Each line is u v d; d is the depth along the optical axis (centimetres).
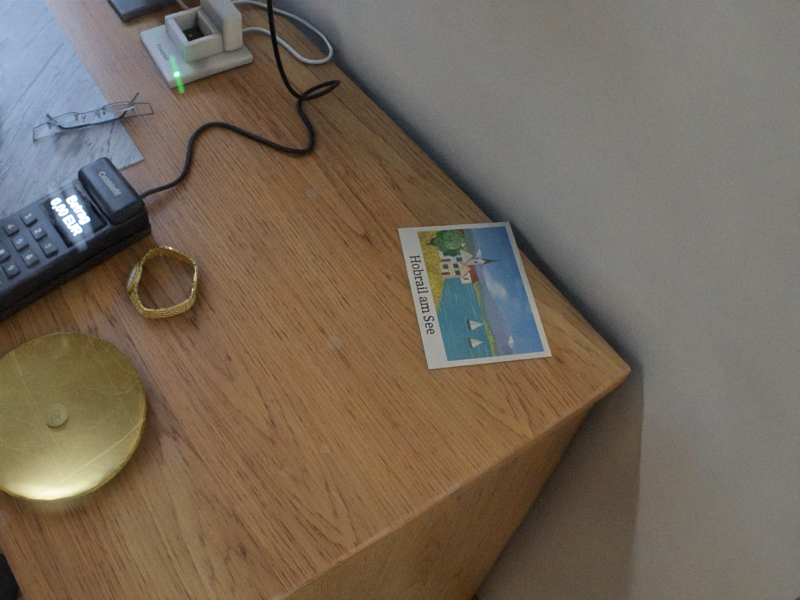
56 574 51.7
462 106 73.8
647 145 56.5
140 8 88.9
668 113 53.3
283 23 90.5
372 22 79.9
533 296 70.3
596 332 68.7
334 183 75.8
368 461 59.7
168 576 52.8
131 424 58.5
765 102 45.8
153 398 60.9
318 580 55.0
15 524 53.3
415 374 64.5
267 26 89.9
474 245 72.9
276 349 64.6
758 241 51.4
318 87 82.6
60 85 81.1
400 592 85.4
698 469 67.5
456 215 74.9
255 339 65.0
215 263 69.0
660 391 67.7
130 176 74.2
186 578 52.9
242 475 58.0
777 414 56.4
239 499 56.9
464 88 72.2
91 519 54.5
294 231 72.0
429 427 61.9
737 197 51.4
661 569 79.3
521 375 65.4
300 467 58.9
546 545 100.0
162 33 86.0
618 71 55.4
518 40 62.9
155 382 61.7
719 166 51.5
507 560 113.0
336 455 59.7
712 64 48.0
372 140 79.8
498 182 74.6
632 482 77.3
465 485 59.8
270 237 71.3
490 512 81.6
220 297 67.0
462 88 72.5
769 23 42.7
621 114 57.3
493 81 68.2
